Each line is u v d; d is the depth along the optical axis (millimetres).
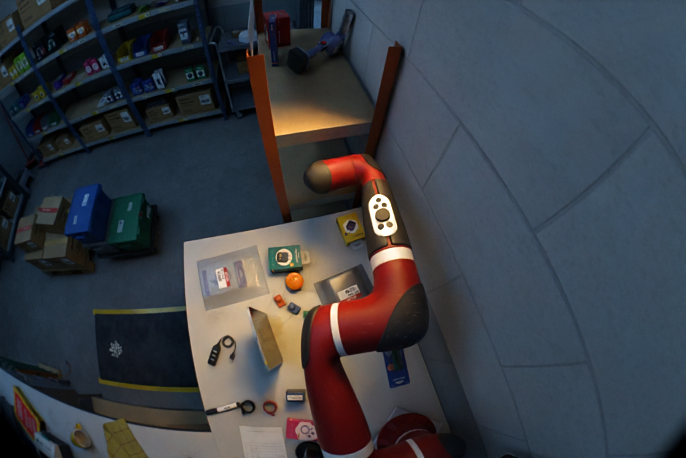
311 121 690
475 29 332
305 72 840
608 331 161
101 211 1247
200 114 2352
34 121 1382
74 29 1069
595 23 154
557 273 255
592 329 185
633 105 140
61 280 1137
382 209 519
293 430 502
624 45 131
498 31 291
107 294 1256
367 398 615
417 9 459
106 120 1978
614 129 167
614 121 166
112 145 2130
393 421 550
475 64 355
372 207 539
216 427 467
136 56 1601
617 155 168
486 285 406
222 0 1866
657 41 92
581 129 209
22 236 792
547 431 196
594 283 196
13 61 780
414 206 652
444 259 543
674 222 100
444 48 416
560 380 214
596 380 152
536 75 254
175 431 406
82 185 1754
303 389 606
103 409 581
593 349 175
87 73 1426
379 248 469
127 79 2002
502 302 364
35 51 883
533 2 220
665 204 112
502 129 333
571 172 231
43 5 684
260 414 535
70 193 1660
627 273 152
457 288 501
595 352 170
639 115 135
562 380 210
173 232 1713
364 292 810
